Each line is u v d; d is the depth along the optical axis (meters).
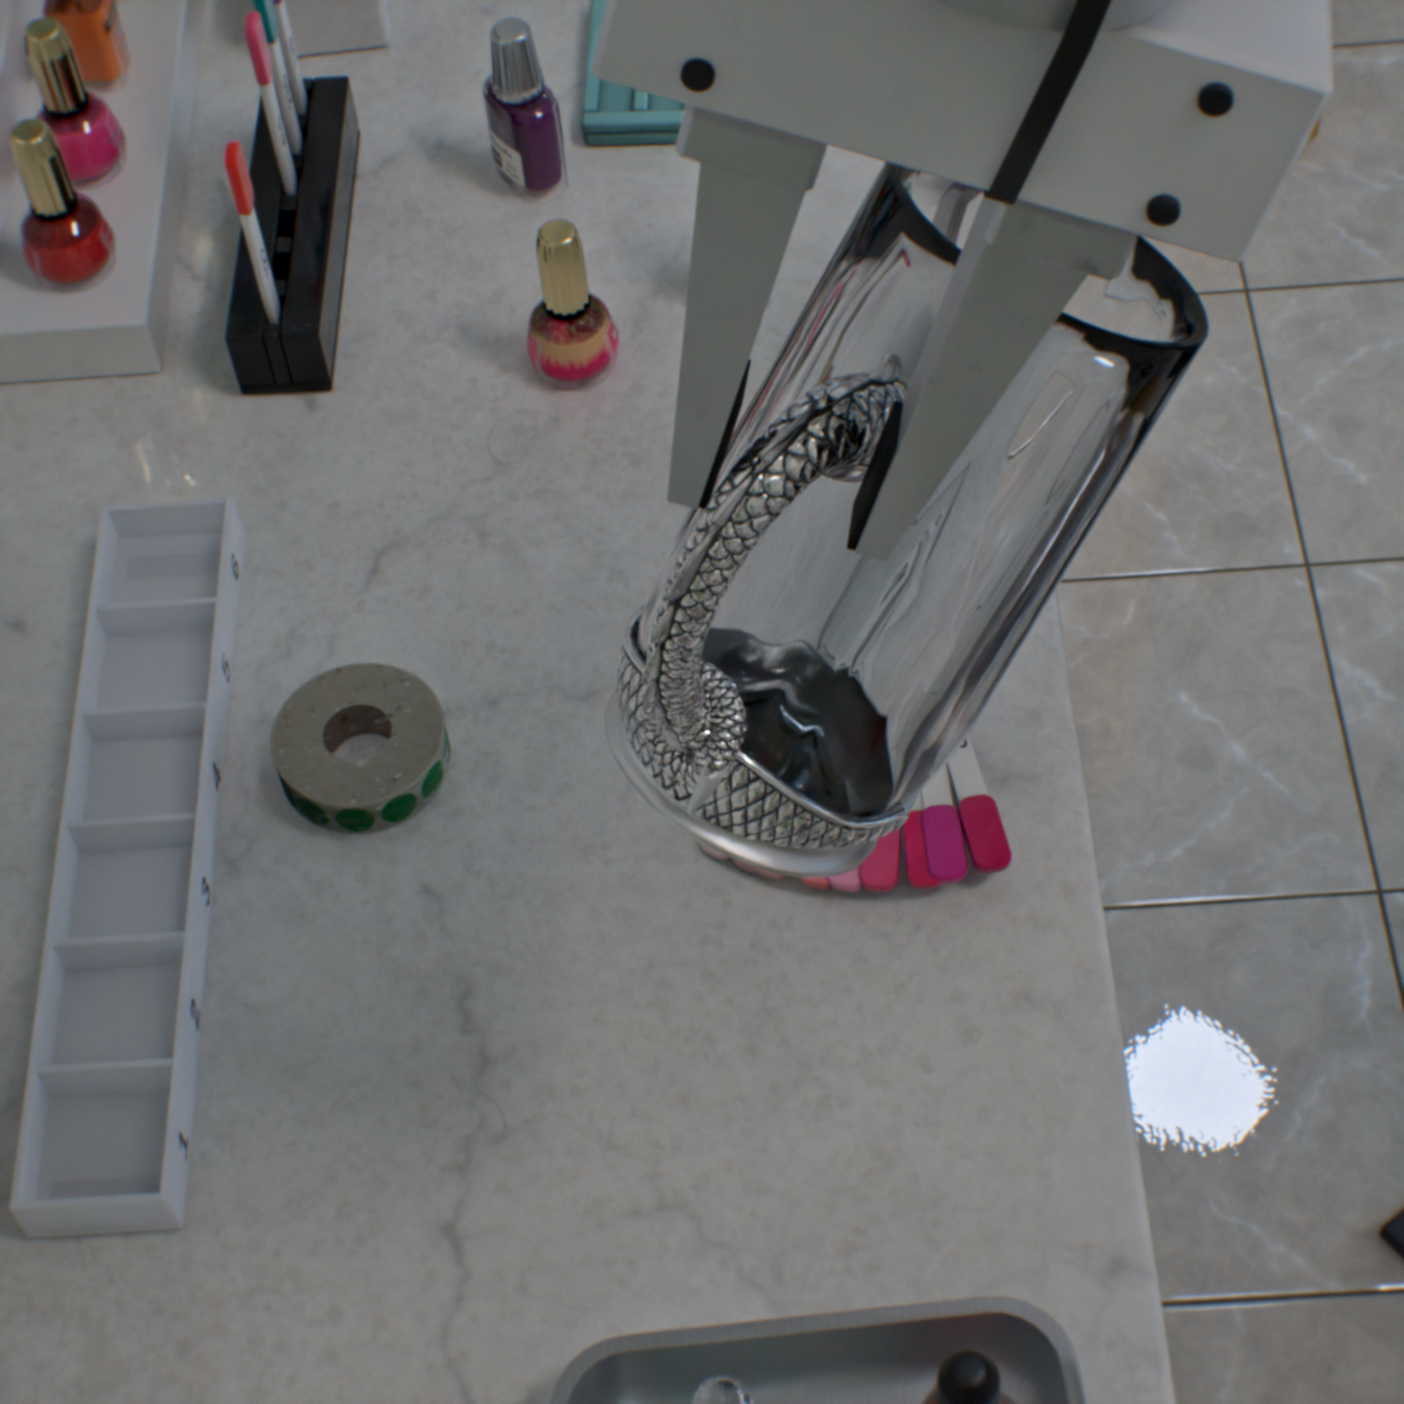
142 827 0.913
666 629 0.564
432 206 1.118
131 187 1.094
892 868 0.893
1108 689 2.028
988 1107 0.851
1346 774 1.968
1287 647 2.041
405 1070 0.873
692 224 1.101
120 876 0.918
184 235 1.118
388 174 1.132
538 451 1.032
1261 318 2.247
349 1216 0.843
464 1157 0.853
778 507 0.551
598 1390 0.789
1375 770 1.968
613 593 0.987
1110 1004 0.871
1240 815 1.952
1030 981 0.878
